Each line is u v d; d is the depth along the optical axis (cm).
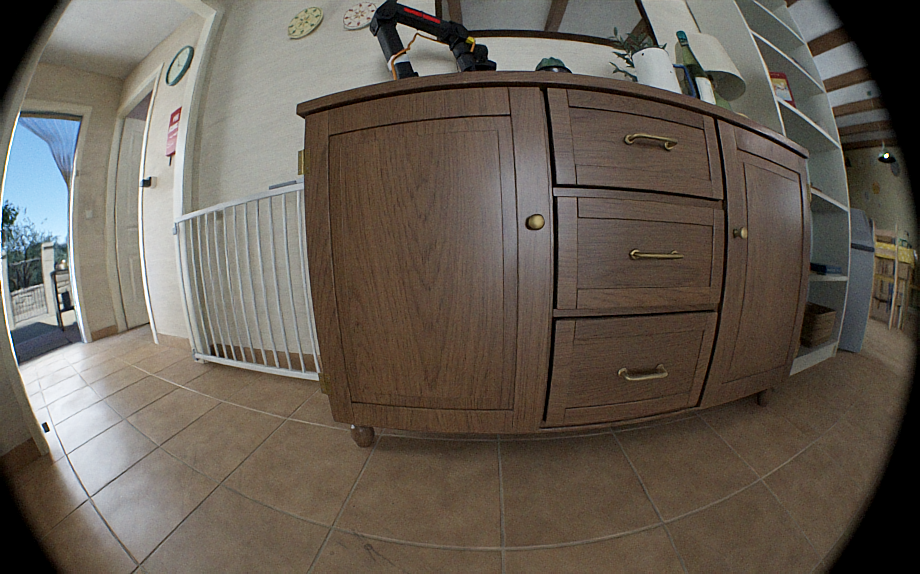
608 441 61.8
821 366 48.2
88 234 112.7
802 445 26.4
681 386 50.5
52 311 182.0
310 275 56.2
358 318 56.8
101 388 65.7
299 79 92.3
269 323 96.5
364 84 90.2
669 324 48.2
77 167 86.0
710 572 16.4
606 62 76.3
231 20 88.2
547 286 50.4
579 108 44.0
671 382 50.7
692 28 61.9
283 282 108.9
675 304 47.3
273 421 75.7
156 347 126.6
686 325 47.6
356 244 54.1
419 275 53.5
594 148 45.2
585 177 46.0
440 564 34.6
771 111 42.9
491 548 37.5
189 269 105.5
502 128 46.9
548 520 41.9
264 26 88.0
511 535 39.8
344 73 90.0
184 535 27.3
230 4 83.8
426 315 54.8
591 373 52.9
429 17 62.9
